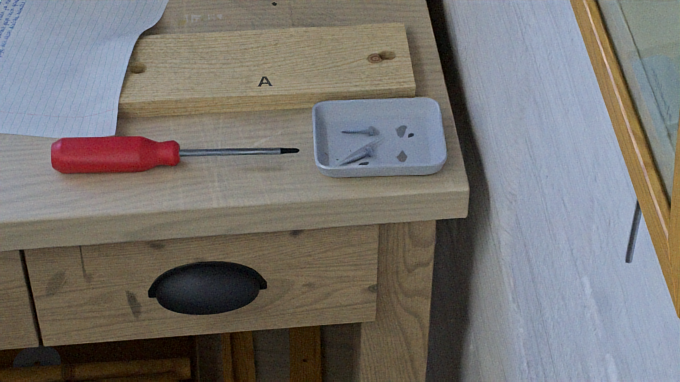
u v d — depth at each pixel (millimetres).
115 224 1262
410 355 1471
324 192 1271
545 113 1073
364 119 1329
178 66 1358
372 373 1485
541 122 1111
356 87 1338
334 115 1329
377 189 1273
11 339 1369
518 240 1223
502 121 1227
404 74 1350
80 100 1349
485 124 1314
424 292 1410
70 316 1356
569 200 1016
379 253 1367
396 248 1365
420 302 1419
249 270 1334
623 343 902
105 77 1355
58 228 1259
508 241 1269
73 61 1388
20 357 1947
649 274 835
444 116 1338
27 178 1282
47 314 1351
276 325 1392
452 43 1458
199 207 1260
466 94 1390
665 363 817
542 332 1149
